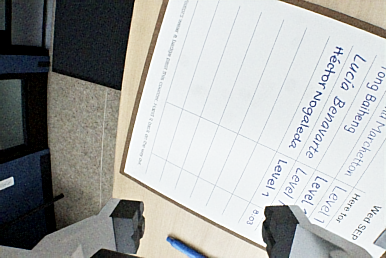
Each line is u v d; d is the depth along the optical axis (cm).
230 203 22.8
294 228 8.2
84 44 139.4
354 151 17.4
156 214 27.3
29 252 5.1
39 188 181.1
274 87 18.6
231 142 21.2
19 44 137.5
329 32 16.0
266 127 19.7
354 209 18.5
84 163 167.9
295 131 18.8
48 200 193.7
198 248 26.4
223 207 23.2
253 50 18.4
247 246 23.9
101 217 8.2
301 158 19.2
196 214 24.8
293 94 18.2
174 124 22.8
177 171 24.1
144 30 21.9
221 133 21.3
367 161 17.2
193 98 21.4
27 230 178.8
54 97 163.1
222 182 22.5
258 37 18.0
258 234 22.6
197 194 23.9
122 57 131.5
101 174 163.7
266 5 17.1
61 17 141.3
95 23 132.6
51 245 6.3
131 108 24.7
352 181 18.0
